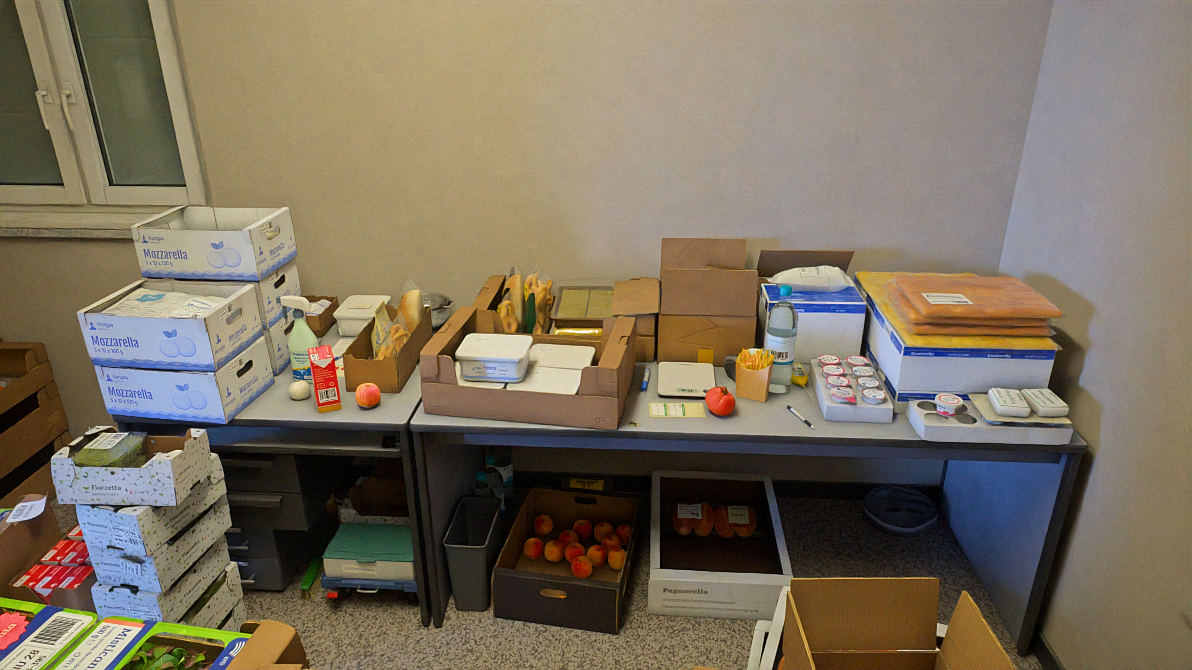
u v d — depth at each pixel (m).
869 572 2.719
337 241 2.853
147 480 1.981
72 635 1.105
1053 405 2.050
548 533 2.903
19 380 2.957
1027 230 2.513
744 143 2.612
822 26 2.455
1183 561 1.756
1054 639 2.293
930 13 2.418
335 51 2.593
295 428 2.384
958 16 2.416
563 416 2.157
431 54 2.574
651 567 2.529
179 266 2.346
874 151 2.591
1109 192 2.070
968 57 2.459
